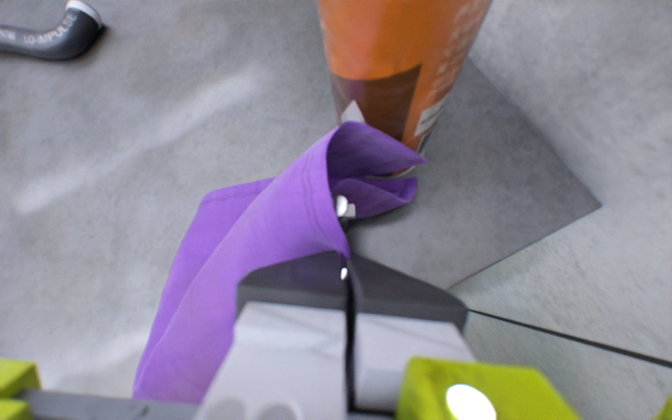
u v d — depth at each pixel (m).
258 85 0.224
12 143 0.242
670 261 0.164
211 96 0.227
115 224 0.205
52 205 0.218
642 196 0.161
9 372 0.052
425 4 0.069
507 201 0.172
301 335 0.051
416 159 0.143
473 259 0.166
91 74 0.253
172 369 0.143
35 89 0.258
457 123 0.192
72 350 0.183
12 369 0.053
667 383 0.208
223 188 0.197
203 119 0.222
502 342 0.487
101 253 0.200
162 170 0.213
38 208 0.219
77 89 0.250
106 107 0.239
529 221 0.167
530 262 0.294
